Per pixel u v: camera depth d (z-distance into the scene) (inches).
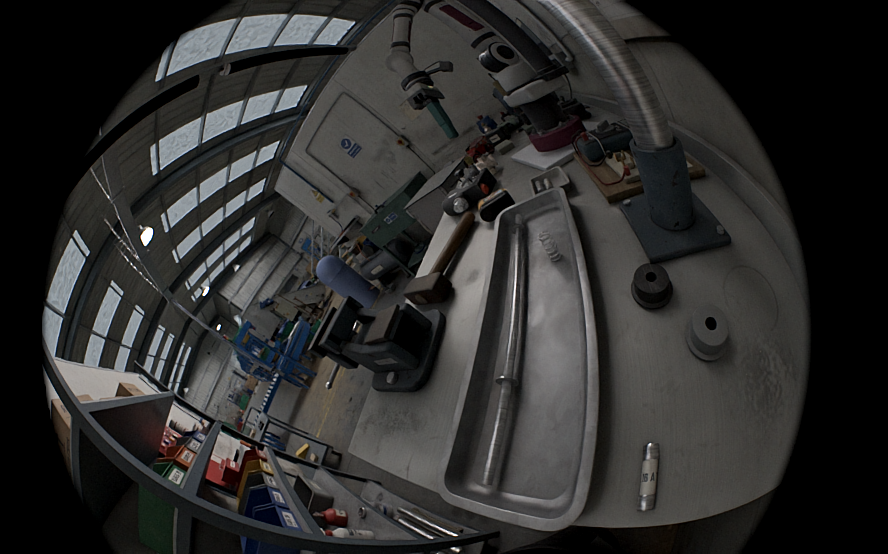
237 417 580.35
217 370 561.42
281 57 20.33
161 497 5.95
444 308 16.58
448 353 13.69
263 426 63.38
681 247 5.47
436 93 13.28
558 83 10.19
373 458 13.05
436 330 14.78
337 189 101.57
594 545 10.79
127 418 9.82
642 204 7.73
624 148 9.46
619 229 8.87
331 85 53.11
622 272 7.94
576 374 7.59
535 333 9.96
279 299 236.40
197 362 516.33
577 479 5.06
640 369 5.84
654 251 6.58
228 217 291.56
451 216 25.84
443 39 34.05
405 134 71.76
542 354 9.16
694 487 2.43
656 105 2.42
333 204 110.60
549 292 10.51
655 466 3.68
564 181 14.01
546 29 8.18
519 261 12.31
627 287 7.50
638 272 6.59
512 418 8.59
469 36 9.35
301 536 13.25
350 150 81.26
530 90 11.41
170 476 9.18
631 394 5.73
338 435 88.92
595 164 11.30
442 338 14.87
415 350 15.09
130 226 31.86
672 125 5.12
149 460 16.62
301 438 116.74
